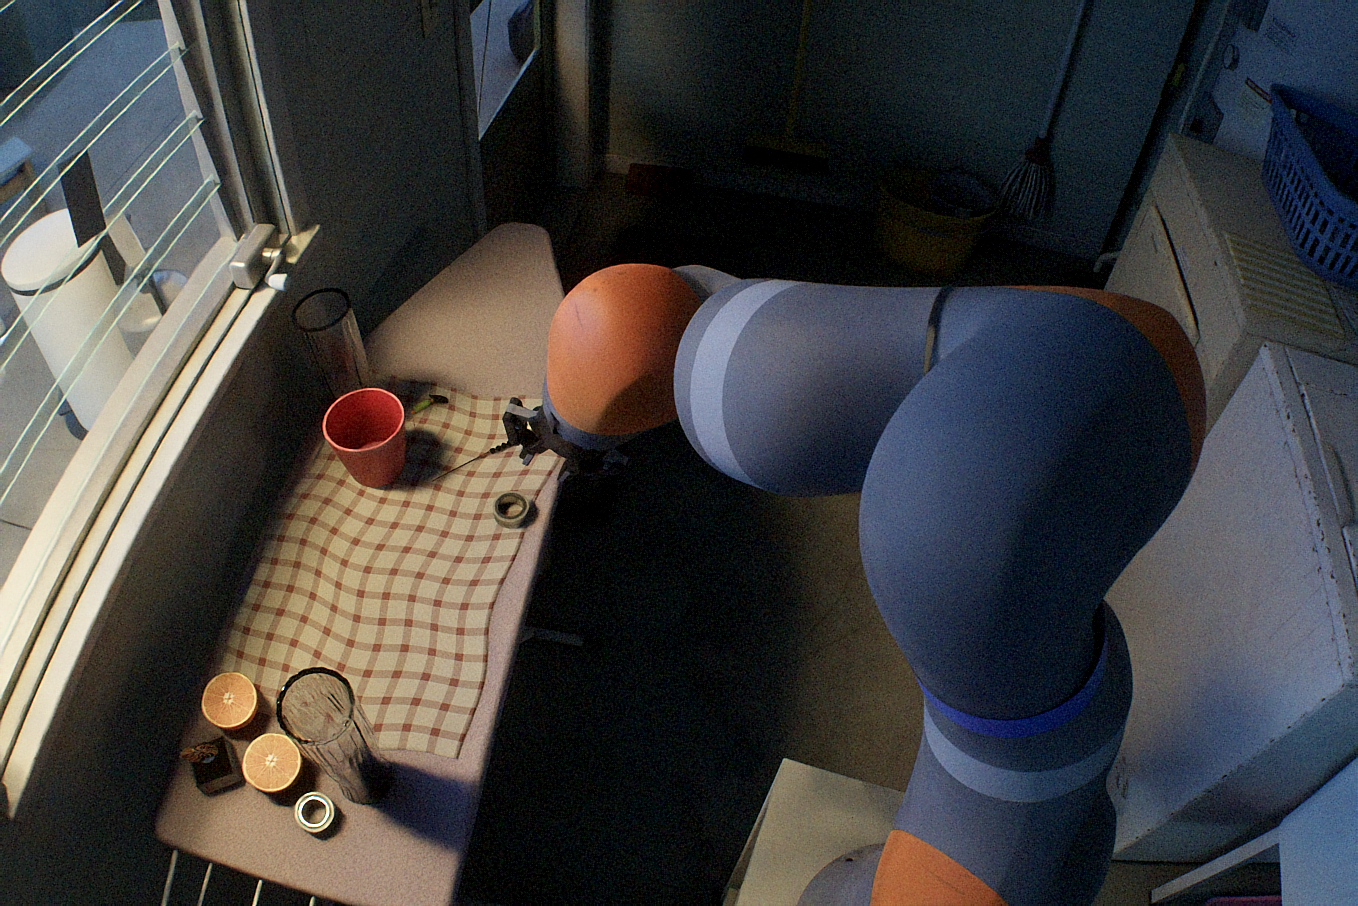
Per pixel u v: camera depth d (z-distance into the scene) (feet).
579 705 6.486
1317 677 3.837
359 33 4.046
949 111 9.011
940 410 1.311
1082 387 1.263
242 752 3.193
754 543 7.411
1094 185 9.303
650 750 6.315
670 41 8.936
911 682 6.738
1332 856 3.684
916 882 1.978
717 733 6.423
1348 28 5.413
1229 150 6.958
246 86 3.271
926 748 1.927
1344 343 4.962
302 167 3.856
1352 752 4.136
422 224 5.523
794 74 8.814
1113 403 1.258
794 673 6.742
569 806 6.026
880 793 3.608
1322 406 4.554
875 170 9.765
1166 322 1.404
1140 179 9.095
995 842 1.817
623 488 7.656
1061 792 1.715
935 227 9.023
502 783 6.087
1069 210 9.631
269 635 3.503
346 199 4.393
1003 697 1.436
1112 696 1.618
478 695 3.434
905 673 6.782
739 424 1.814
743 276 9.337
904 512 1.304
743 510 7.598
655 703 6.535
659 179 9.937
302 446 4.100
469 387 4.365
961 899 1.896
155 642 3.273
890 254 9.555
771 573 7.252
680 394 1.958
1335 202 4.827
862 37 8.545
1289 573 4.303
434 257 5.860
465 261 4.916
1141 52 7.941
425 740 3.304
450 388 4.343
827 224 9.974
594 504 7.475
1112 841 2.165
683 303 2.346
